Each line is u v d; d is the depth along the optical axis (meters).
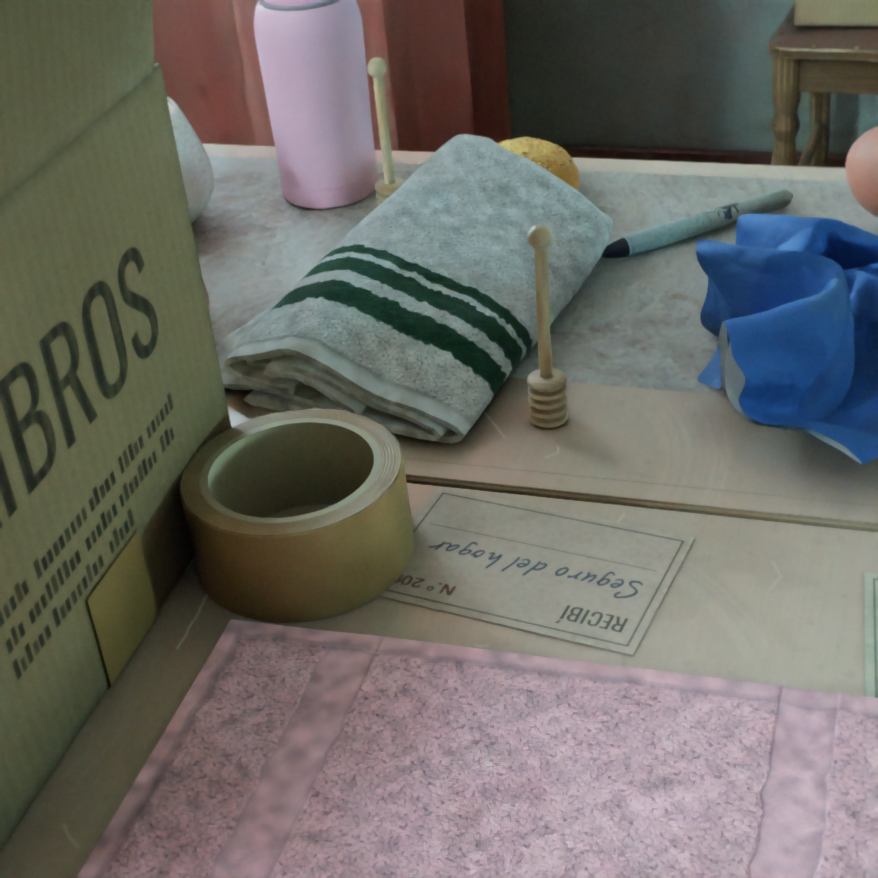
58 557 0.608
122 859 0.572
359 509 0.666
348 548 0.669
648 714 0.608
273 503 0.751
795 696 0.608
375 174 1.056
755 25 2.574
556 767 0.589
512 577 0.694
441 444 0.791
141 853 0.573
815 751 0.582
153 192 0.658
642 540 0.707
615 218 0.990
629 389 0.818
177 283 0.687
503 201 0.907
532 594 0.683
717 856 0.545
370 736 0.614
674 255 0.940
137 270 0.649
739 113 2.669
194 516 0.676
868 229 0.945
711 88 2.659
